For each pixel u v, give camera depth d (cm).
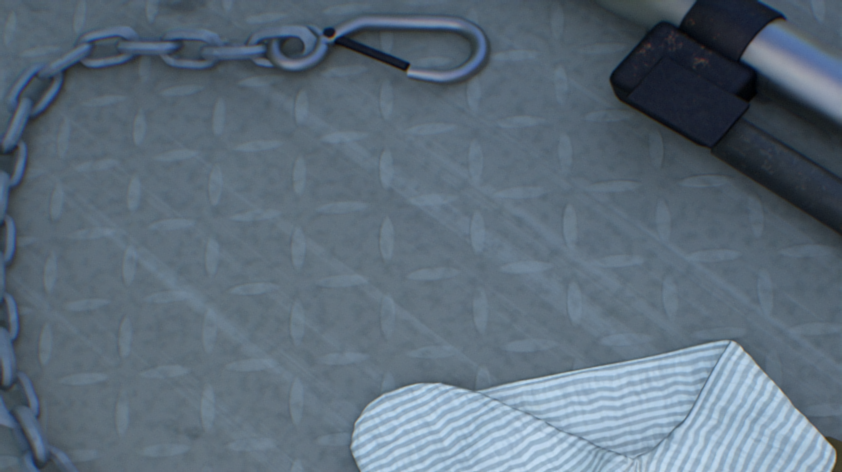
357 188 71.3
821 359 67.1
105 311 71.0
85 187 72.9
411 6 73.6
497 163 70.9
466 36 72.2
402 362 68.9
